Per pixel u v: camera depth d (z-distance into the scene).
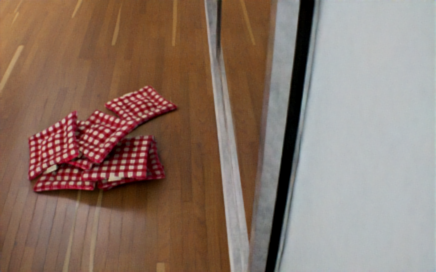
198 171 1.129
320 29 0.460
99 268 0.917
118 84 1.394
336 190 0.425
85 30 1.646
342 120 0.404
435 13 0.236
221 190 1.084
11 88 1.378
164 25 1.672
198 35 1.619
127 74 1.434
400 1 0.278
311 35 0.472
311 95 0.505
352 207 0.381
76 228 0.991
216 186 1.093
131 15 1.732
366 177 0.349
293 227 0.606
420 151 0.262
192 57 1.510
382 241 0.318
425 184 0.256
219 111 1.208
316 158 0.492
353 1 0.362
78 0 1.840
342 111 0.403
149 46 1.560
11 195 1.055
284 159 0.932
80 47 1.556
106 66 1.467
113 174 1.044
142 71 1.447
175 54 1.523
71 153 1.066
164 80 1.411
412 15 0.263
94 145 1.088
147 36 1.611
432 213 0.247
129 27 1.662
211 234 0.989
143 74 1.434
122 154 1.085
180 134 1.229
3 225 0.988
